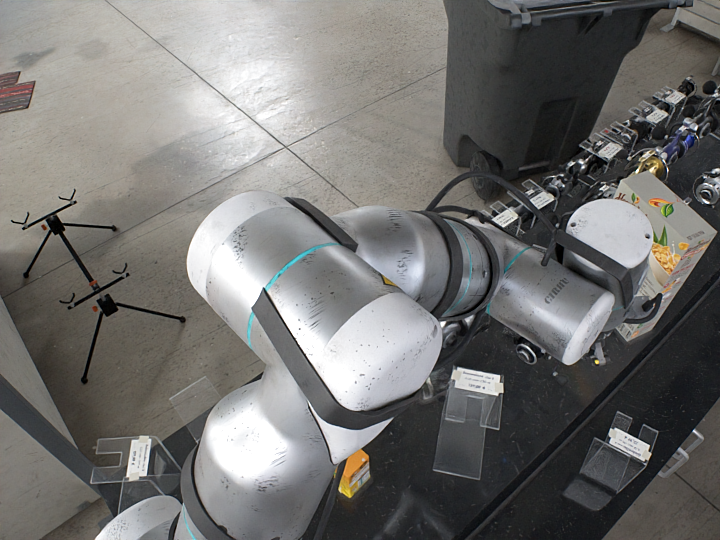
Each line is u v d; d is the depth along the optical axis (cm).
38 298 255.6
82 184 304.6
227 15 423.7
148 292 257.0
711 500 194.3
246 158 315.3
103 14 432.3
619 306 71.5
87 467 141.1
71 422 217.0
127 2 444.2
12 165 316.7
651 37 398.7
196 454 43.6
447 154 315.0
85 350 237.8
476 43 240.0
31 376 203.7
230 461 38.1
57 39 409.5
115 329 244.4
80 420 217.5
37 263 269.1
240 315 37.7
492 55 228.8
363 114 339.4
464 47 253.0
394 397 36.8
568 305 63.1
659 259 103.9
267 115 340.4
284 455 37.4
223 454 38.4
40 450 162.4
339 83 361.0
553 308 63.7
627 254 62.5
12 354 193.9
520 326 67.1
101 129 335.7
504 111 248.5
